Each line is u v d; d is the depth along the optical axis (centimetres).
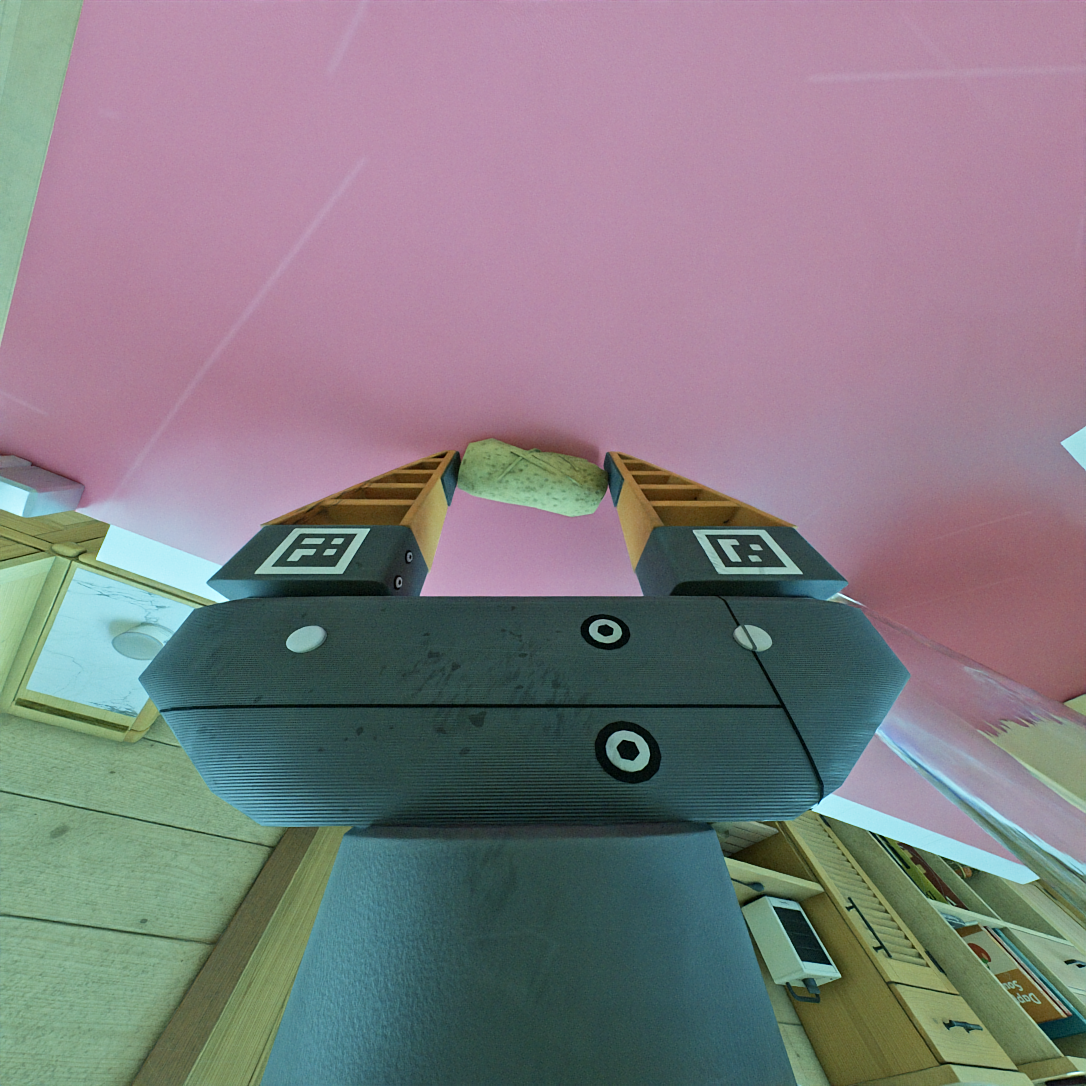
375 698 5.0
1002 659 21.5
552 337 13.2
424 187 11.2
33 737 77.7
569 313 12.9
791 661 5.6
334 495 10.3
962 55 10.4
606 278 12.5
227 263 11.9
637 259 12.2
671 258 12.3
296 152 10.8
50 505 14.3
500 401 14.1
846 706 5.1
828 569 7.8
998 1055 94.2
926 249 12.4
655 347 13.5
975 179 11.6
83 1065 51.2
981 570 18.5
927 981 104.2
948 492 16.5
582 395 14.1
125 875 67.7
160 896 67.6
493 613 6.3
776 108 10.7
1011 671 22.0
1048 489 16.6
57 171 10.8
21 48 60.3
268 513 15.8
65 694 76.6
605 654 5.7
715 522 10.7
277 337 12.9
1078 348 14.0
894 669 5.7
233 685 5.2
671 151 11.1
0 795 68.6
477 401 14.1
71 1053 51.5
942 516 17.0
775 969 104.2
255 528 16.1
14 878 61.6
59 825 69.0
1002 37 10.2
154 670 5.6
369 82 10.2
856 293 12.9
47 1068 49.9
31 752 75.6
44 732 79.2
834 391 14.4
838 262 12.5
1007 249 12.5
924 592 19.0
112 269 11.9
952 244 12.4
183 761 86.8
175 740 89.7
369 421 14.3
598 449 15.1
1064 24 10.2
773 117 10.8
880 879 138.2
